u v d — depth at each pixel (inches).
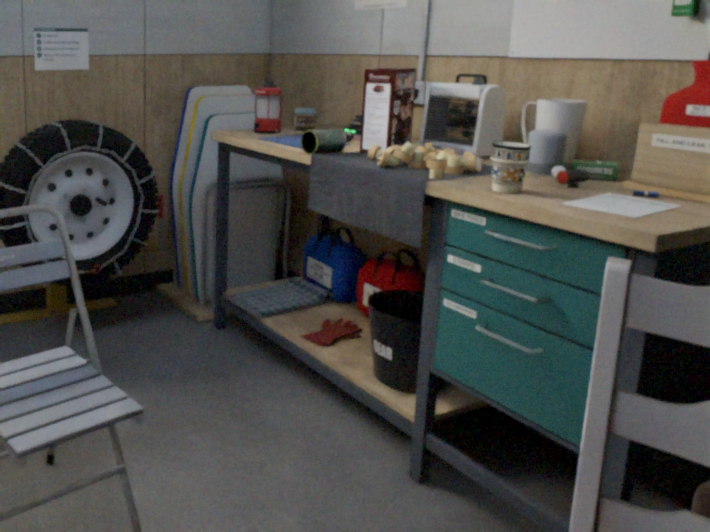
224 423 87.56
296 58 128.41
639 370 52.54
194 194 120.85
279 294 111.82
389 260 103.04
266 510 71.13
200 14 128.99
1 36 114.91
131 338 113.16
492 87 80.39
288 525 68.89
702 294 35.29
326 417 88.87
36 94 119.10
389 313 88.56
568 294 57.27
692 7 65.70
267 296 110.86
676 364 57.37
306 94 126.43
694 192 60.52
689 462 69.26
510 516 70.07
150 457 80.38
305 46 125.60
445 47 96.08
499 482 65.94
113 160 105.71
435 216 70.11
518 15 84.73
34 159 99.80
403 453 80.96
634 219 53.97
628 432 37.08
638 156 64.63
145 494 73.75
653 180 63.57
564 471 77.42
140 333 115.11
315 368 91.94
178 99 130.35
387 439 83.85
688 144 60.64
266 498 73.02
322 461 79.47
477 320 66.10
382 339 81.81
